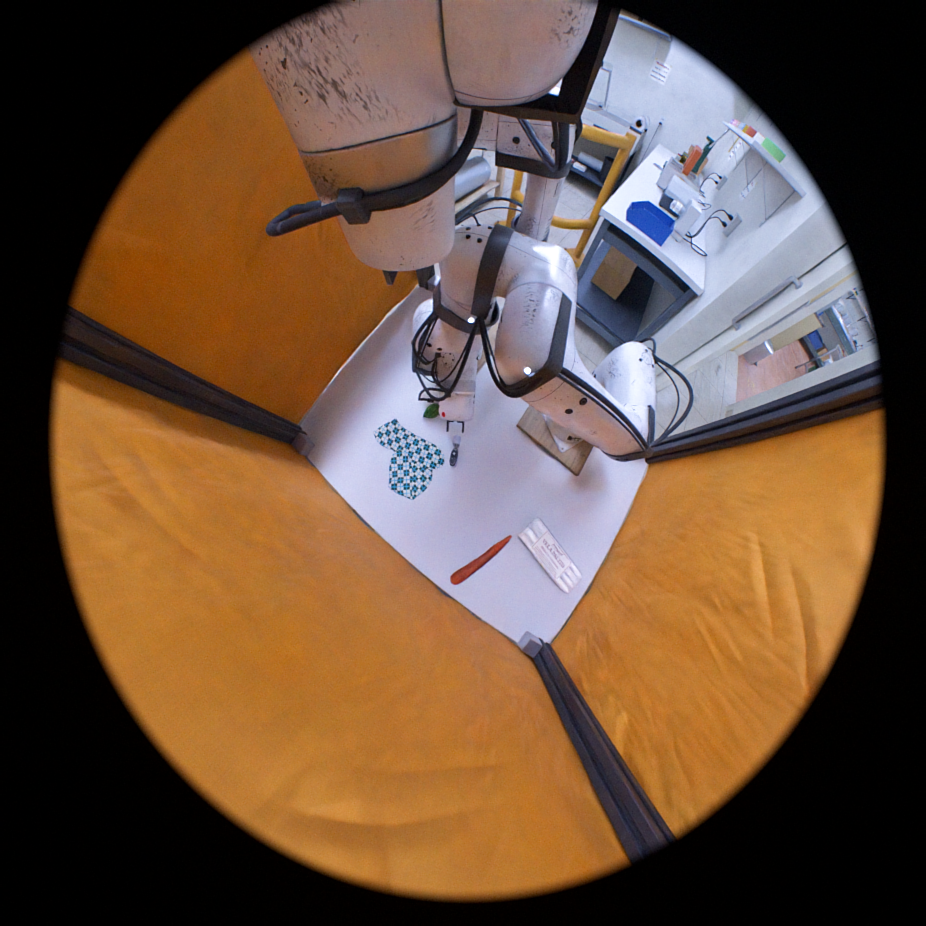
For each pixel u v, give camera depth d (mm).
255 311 284
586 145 1852
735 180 625
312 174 60
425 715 164
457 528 506
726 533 239
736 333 614
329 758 78
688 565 275
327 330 459
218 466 222
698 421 1512
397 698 162
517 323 187
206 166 104
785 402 183
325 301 405
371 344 588
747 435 257
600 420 216
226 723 54
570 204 1996
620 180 1915
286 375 422
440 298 269
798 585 104
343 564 303
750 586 161
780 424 196
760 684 88
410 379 570
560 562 465
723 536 241
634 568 393
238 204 165
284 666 116
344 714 115
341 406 552
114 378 107
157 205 85
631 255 901
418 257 116
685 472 400
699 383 1588
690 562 275
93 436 69
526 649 421
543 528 481
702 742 98
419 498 516
